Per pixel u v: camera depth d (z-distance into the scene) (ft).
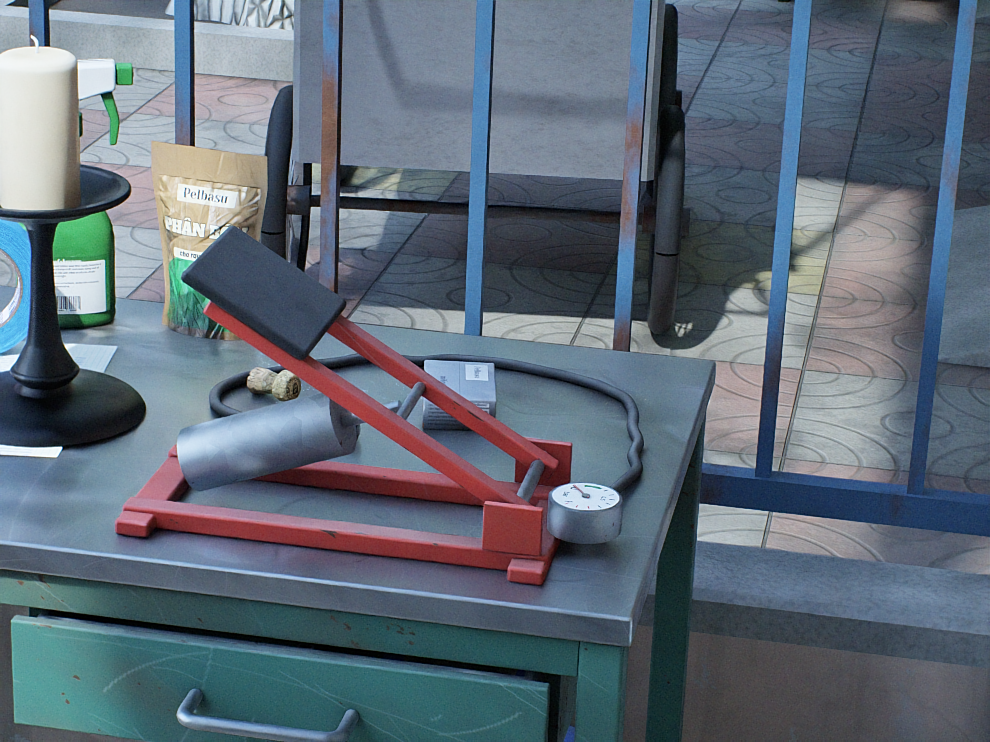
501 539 5.418
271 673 5.462
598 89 13.138
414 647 5.422
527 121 13.221
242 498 5.774
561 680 5.488
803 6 6.735
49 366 6.118
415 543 5.474
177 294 6.756
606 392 6.473
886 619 7.131
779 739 7.327
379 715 5.445
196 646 5.476
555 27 13.033
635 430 6.192
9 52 5.899
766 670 7.258
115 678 5.545
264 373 6.361
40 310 6.096
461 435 6.191
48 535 5.541
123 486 5.812
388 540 5.484
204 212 6.672
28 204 5.932
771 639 7.216
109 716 5.583
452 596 5.335
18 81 5.828
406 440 5.421
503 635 5.369
